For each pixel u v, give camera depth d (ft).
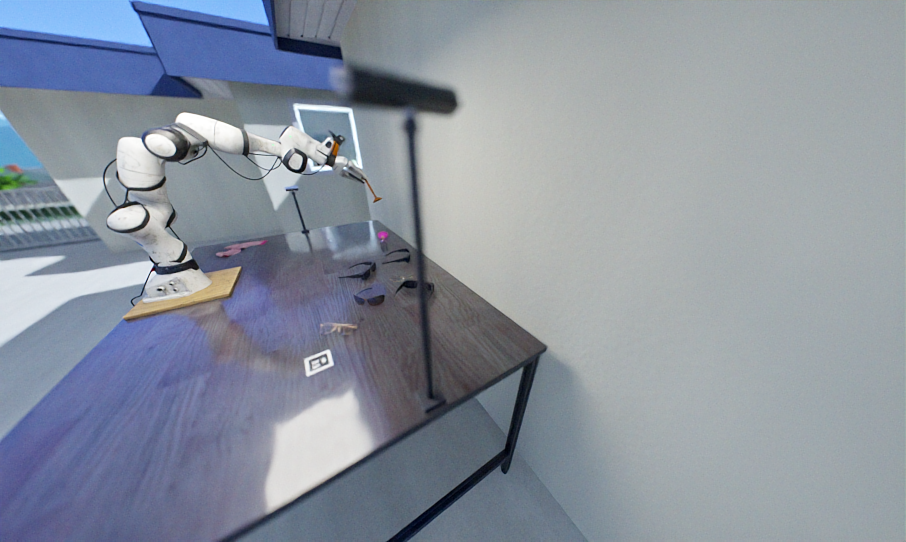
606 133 1.754
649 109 1.519
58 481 1.485
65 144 10.958
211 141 2.875
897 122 0.922
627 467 2.361
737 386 1.515
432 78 3.374
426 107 0.980
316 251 4.905
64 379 2.173
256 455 1.591
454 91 1.057
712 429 1.687
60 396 2.018
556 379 2.875
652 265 1.730
